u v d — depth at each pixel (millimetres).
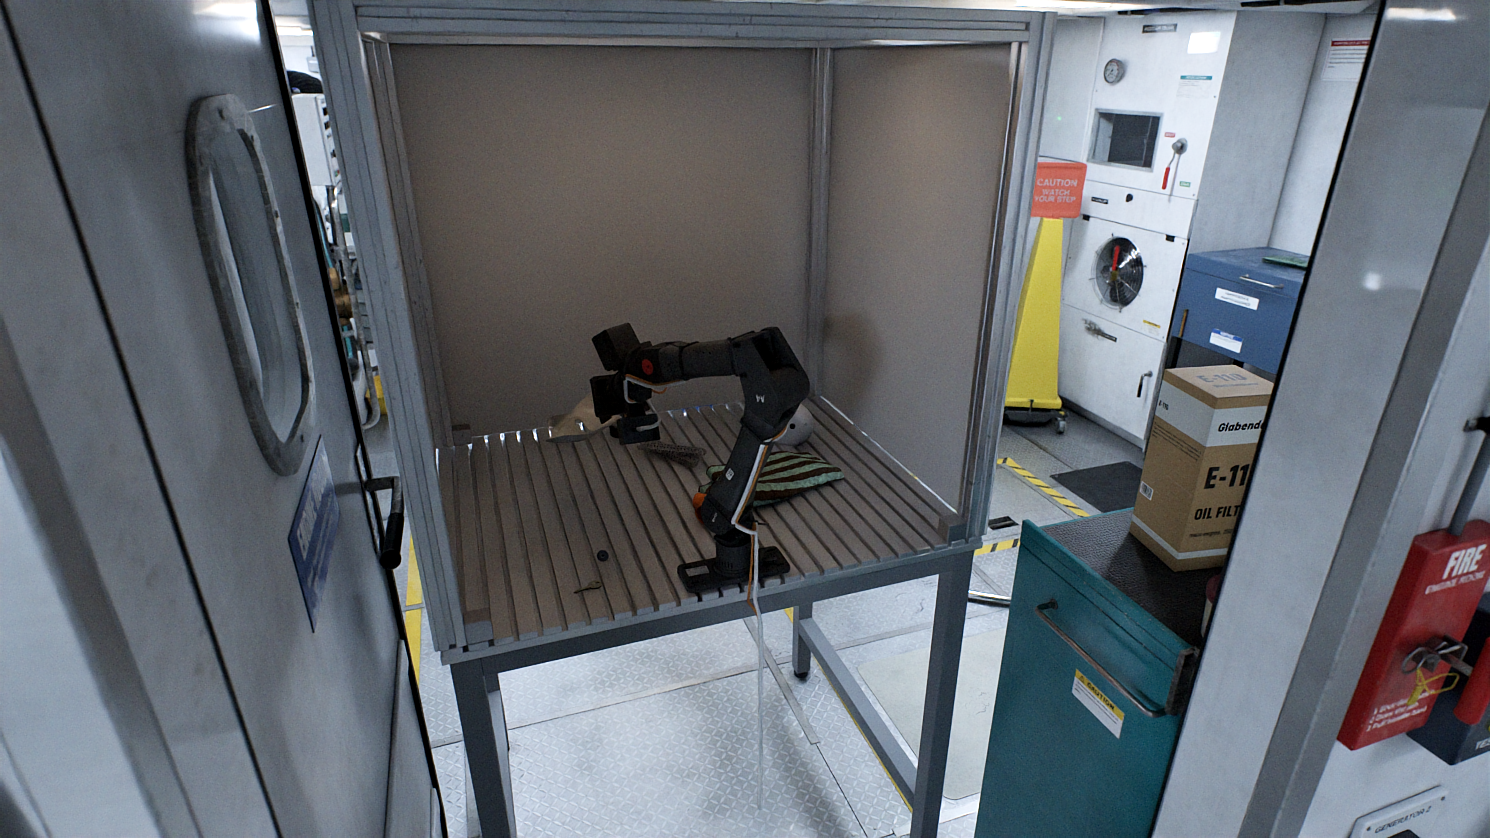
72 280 434
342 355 1421
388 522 1351
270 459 878
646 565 1439
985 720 2368
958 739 2301
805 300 2085
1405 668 876
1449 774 1097
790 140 1917
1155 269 3760
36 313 394
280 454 902
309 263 1276
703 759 2233
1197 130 3449
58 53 533
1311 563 822
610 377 1491
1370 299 733
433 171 1680
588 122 1747
